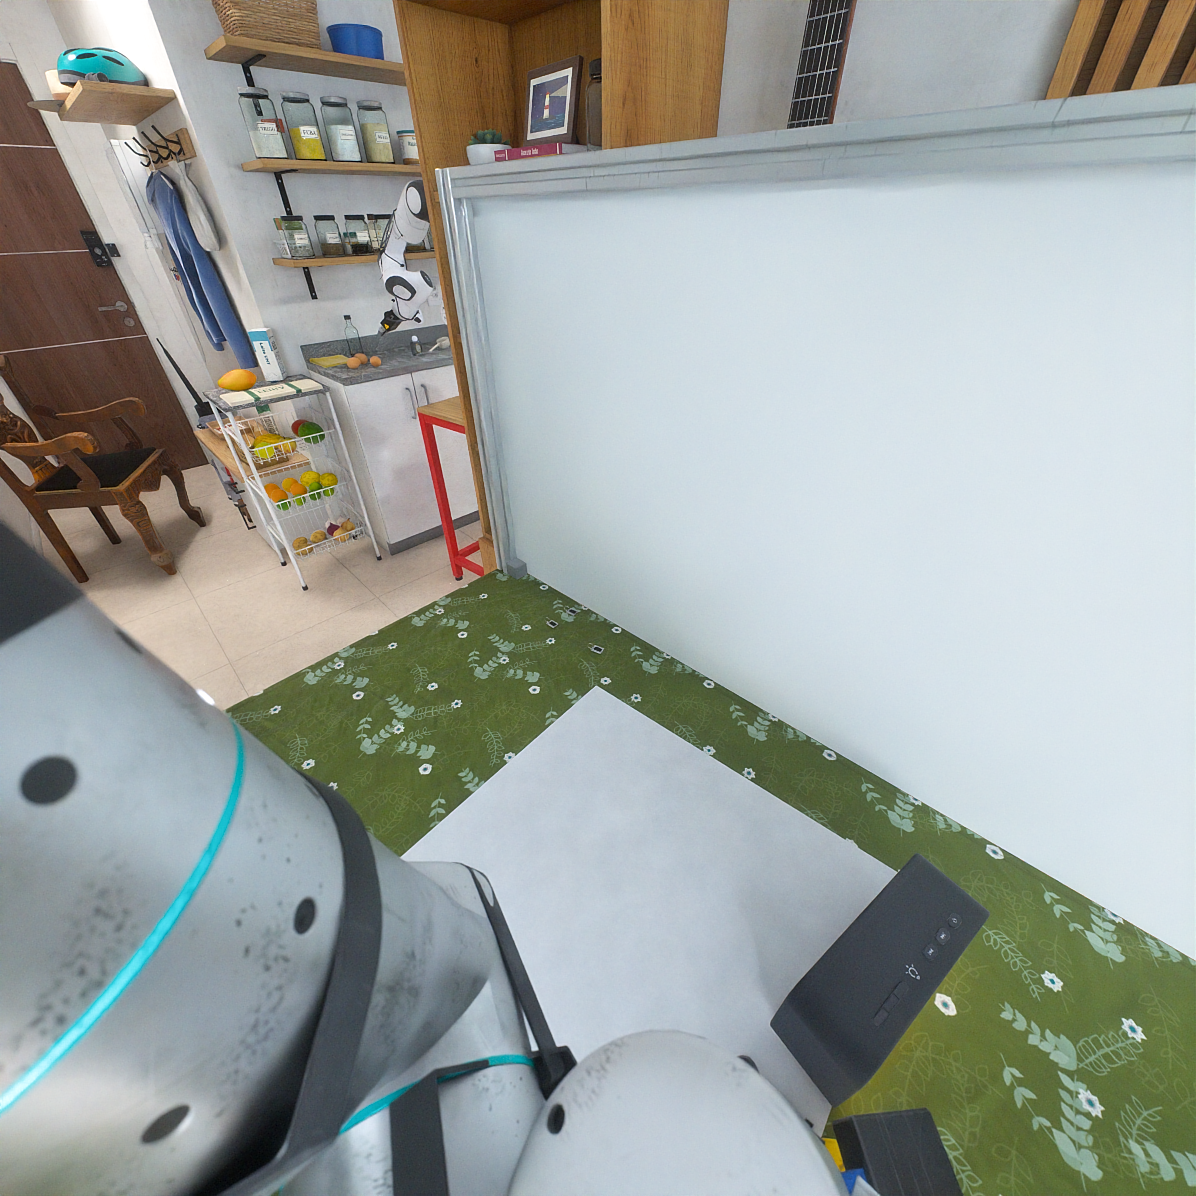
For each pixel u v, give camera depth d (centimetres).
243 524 298.6
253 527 275.2
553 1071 22.5
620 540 76.1
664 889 52.4
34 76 256.2
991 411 39.5
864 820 58.1
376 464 235.6
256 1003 11.7
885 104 75.2
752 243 45.9
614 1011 44.5
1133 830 45.6
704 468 60.1
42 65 257.2
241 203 198.2
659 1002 44.9
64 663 9.5
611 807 59.8
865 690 58.3
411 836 57.3
